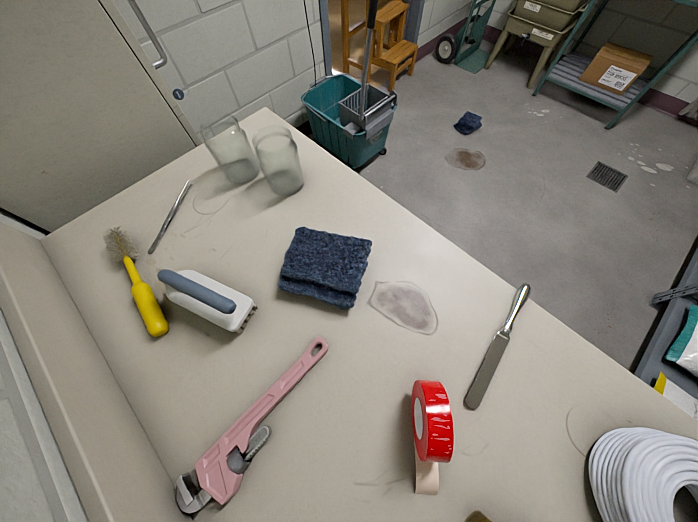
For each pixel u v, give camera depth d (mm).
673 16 1676
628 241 1502
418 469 340
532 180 1711
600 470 330
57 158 527
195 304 420
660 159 1765
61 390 320
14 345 341
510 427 371
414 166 1786
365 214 535
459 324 435
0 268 387
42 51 432
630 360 1230
